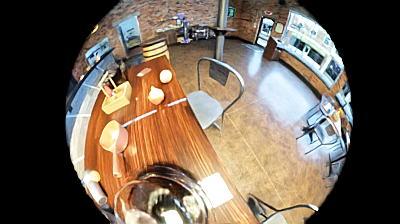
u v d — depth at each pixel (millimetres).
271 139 1316
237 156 1178
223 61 2590
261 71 2528
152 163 301
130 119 400
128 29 3355
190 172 298
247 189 921
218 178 290
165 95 497
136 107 444
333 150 1010
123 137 303
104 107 357
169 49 3378
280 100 1846
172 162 313
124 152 304
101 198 115
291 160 1092
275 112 1631
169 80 539
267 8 2230
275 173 1010
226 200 243
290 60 3102
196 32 3793
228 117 1518
